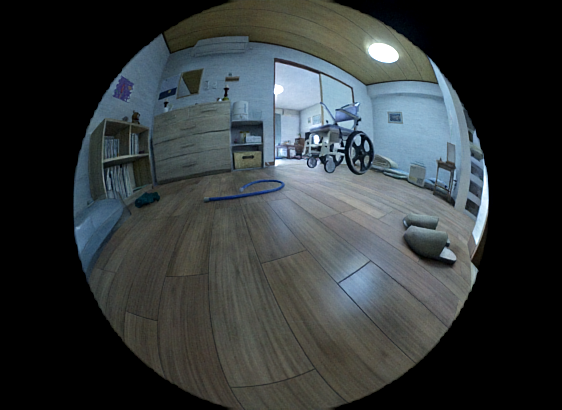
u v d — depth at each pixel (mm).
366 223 362
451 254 107
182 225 348
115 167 321
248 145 1535
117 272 94
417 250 192
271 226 364
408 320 69
